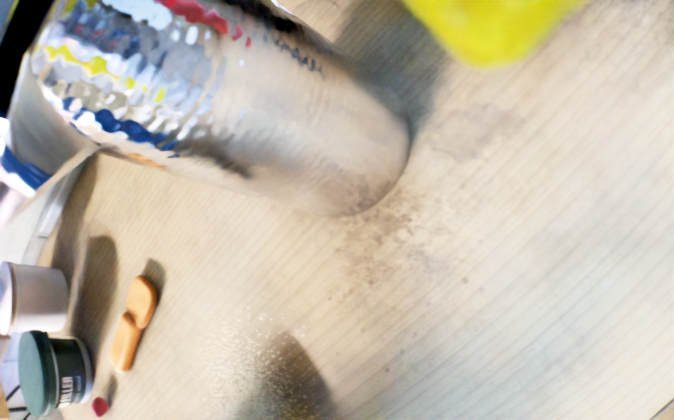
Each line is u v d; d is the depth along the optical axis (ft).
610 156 0.703
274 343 1.020
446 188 0.867
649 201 0.653
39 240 1.881
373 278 0.916
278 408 0.976
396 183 0.928
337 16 1.104
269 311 1.044
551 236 0.741
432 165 0.891
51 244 1.845
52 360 1.290
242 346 1.071
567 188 0.739
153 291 1.261
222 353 1.104
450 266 0.834
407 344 0.849
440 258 0.847
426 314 0.841
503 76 0.840
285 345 1.002
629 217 0.669
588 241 0.703
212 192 1.228
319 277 0.986
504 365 0.741
